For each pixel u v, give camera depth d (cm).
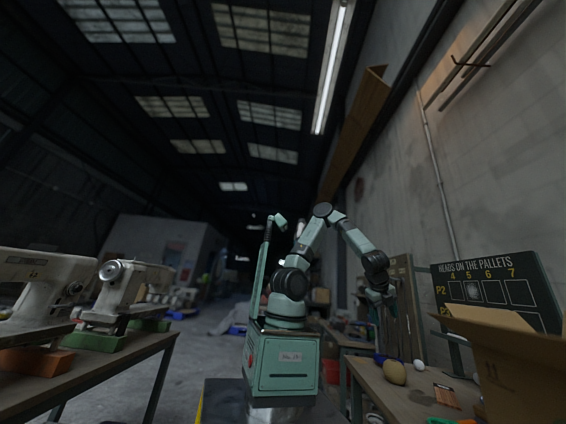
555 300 59.8
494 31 116.4
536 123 90.3
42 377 63.4
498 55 112.2
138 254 707.6
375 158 277.2
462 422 50.4
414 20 211.0
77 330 91.3
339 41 149.6
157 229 746.6
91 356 81.4
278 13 423.2
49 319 67.9
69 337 88.3
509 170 99.7
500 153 105.1
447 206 137.4
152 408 112.2
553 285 78.6
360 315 249.3
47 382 61.2
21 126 484.7
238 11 437.1
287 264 79.8
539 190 86.5
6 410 49.4
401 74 199.7
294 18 425.0
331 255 494.0
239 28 467.8
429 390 69.9
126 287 97.9
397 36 249.0
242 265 3026.6
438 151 152.4
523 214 91.5
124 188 794.7
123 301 97.0
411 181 183.9
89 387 72.6
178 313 470.2
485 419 52.2
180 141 874.4
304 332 63.8
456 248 125.1
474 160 120.2
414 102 193.5
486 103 116.4
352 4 128.4
